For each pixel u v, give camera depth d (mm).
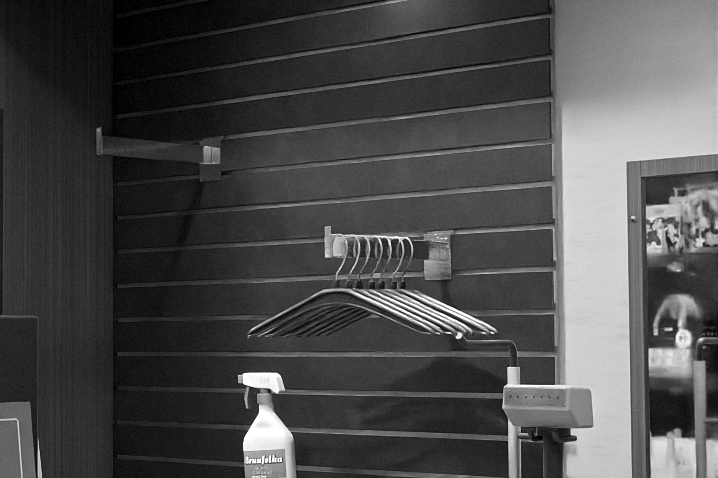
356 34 3417
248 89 3614
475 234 3200
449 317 3013
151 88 3817
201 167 3695
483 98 3200
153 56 3817
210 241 3673
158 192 3788
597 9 3067
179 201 3742
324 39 3474
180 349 3722
